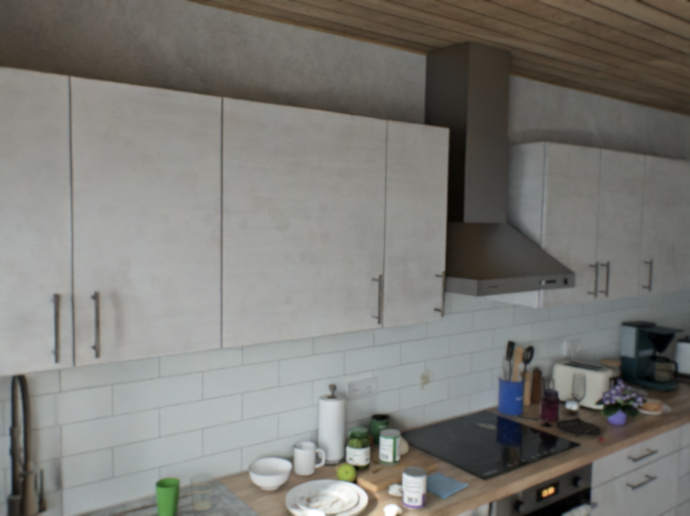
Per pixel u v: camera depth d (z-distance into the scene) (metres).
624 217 3.006
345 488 2.019
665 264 3.281
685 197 3.361
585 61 2.682
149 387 1.983
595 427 2.704
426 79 2.591
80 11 1.791
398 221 2.138
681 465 3.009
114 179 1.560
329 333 1.995
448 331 2.791
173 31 1.957
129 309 1.606
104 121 1.536
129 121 1.572
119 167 1.566
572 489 2.407
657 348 3.383
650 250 3.177
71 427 1.849
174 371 2.029
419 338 2.685
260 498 2.004
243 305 1.803
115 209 1.567
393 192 2.115
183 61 1.983
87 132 1.514
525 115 3.020
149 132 1.604
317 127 1.912
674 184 3.278
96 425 1.892
